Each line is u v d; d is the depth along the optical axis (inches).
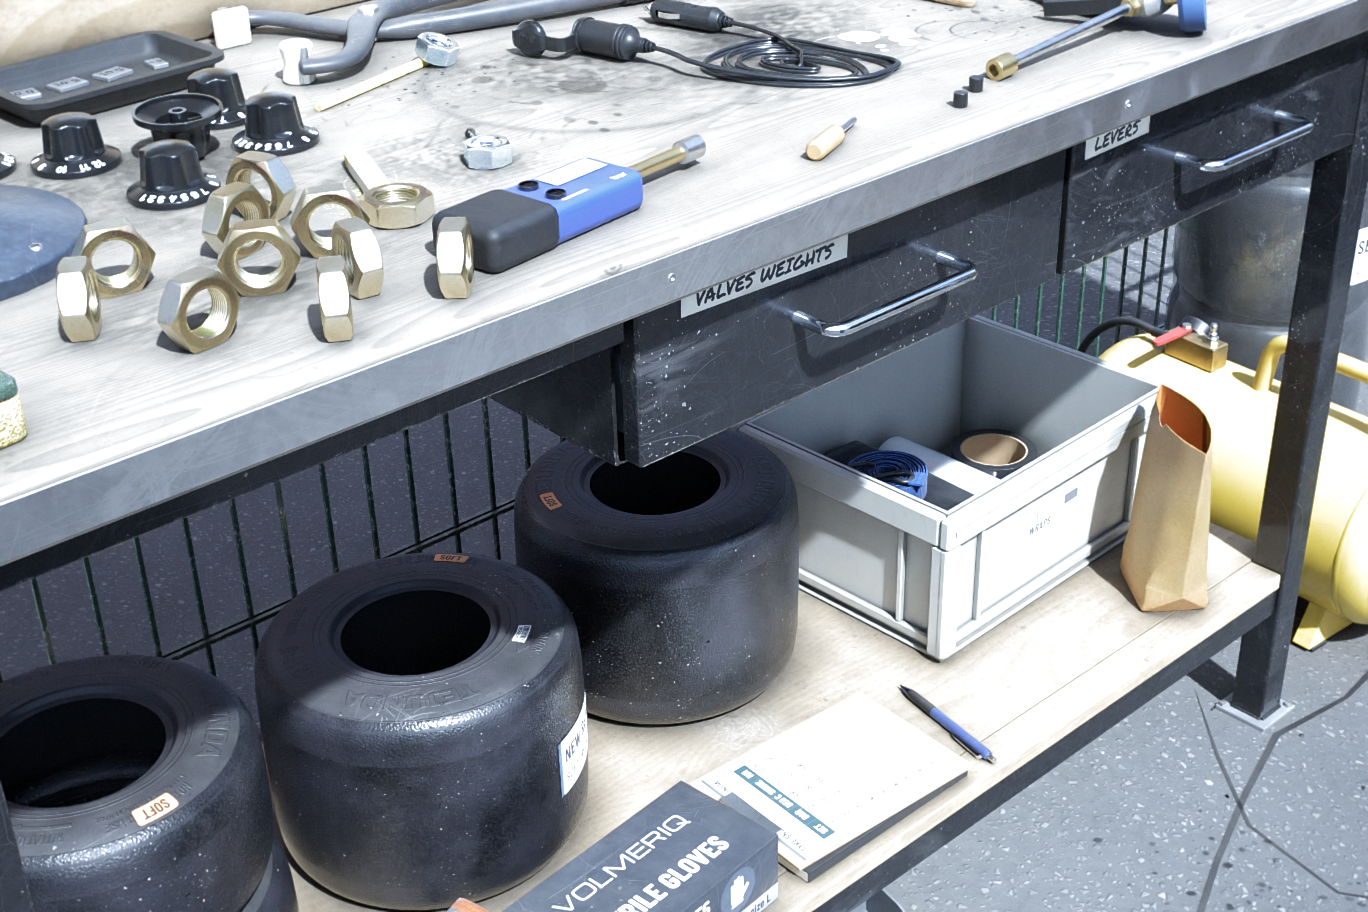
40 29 55.12
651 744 68.03
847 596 74.84
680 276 43.45
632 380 46.24
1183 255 99.93
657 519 66.35
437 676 58.17
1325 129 65.79
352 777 57.16
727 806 60.63
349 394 37.98
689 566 64.98
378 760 56.65
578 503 67.47
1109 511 78.36
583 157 48.34
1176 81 55.06
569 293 41.21
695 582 65.27
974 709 69.45
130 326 39.58
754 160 47.84
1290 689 83.08
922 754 66.15
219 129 50.99
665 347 46.35
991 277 54.96
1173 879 72.35
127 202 46.19
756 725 68.89
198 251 43.23
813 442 79.58
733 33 58.08
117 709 57.29
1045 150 51.73
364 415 38.44
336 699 57.25
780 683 71.18
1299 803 76.18
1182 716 81.52
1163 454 72.20
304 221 42.10
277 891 54.55
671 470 75.03
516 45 56.35
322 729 56.89
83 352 38.48
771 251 45.34
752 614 67.23
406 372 38.80
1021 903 71.36
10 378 34.61
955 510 69.45
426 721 56.53
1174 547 72.68
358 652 66.46
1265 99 62.19
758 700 70.26
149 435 35.20
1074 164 55.82
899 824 63.78
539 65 55.64
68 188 47.18
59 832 48.44
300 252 43.03
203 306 40.42
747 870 58.57
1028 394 83.55
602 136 49.78
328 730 56.80
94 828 48.58
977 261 54.18
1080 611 75.07
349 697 57.29
